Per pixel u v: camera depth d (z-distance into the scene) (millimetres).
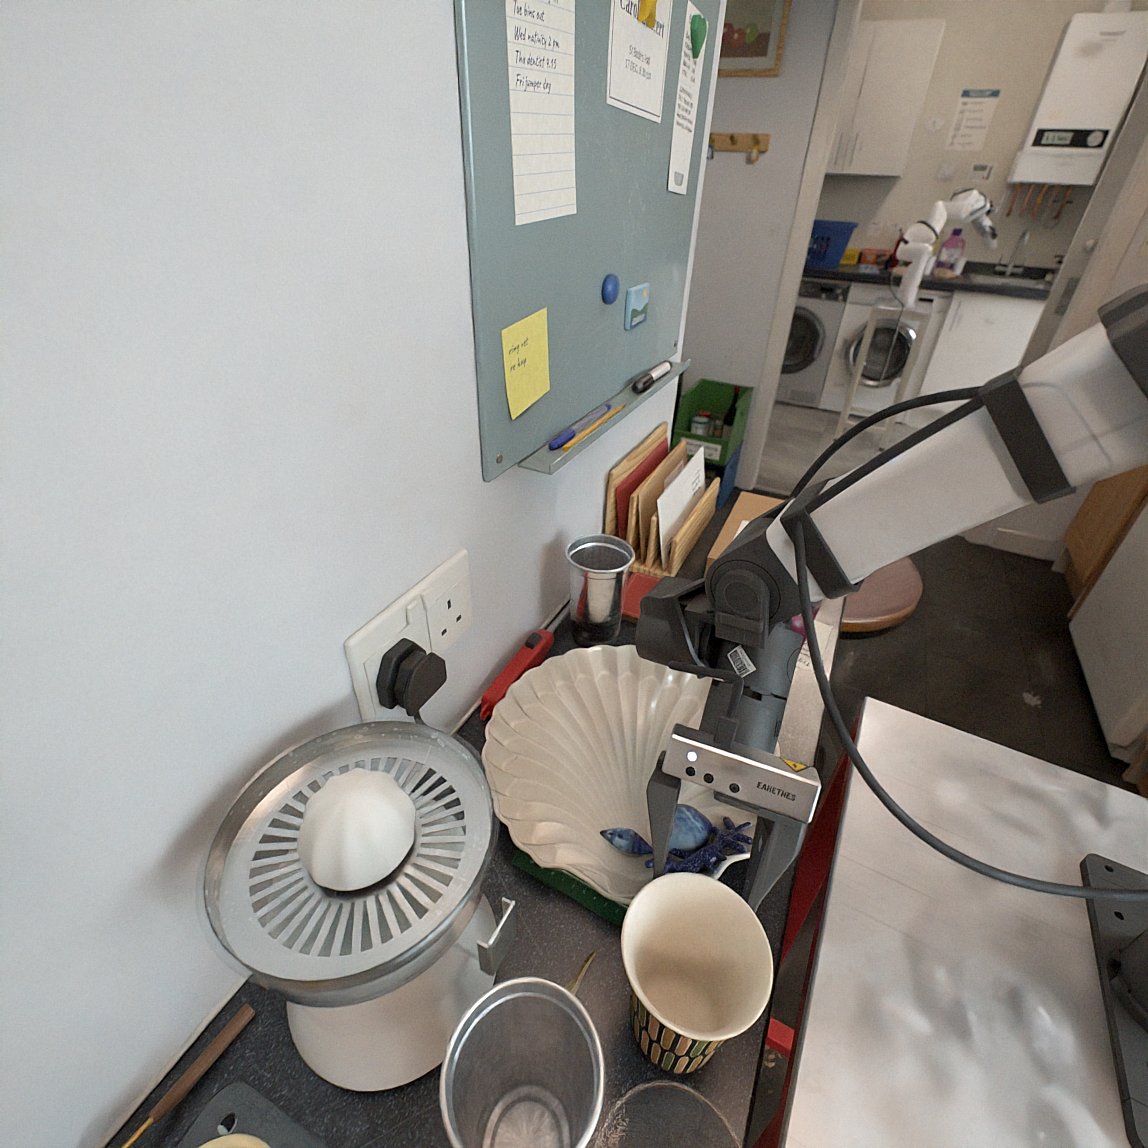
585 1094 320
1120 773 1709
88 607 263
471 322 454
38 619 246
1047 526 2622
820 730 632
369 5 306
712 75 767
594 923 460
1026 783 534
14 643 241
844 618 1193
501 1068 356
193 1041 388
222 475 303
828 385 4162
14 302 212
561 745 583
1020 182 3549
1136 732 1649
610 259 625
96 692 276
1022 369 296
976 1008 386
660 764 452
